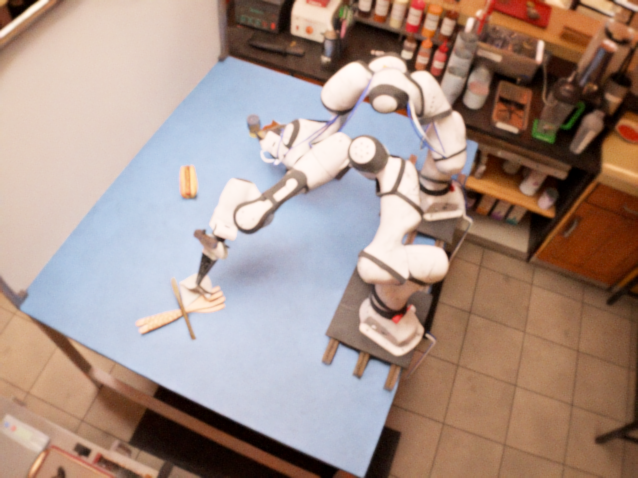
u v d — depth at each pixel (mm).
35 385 2390
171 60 2032
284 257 1848
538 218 2923
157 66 1954
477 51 2431
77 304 1680
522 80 2462
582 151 2310
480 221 3041
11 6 2976
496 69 2469
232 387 1575
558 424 2489
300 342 1675
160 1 1794
